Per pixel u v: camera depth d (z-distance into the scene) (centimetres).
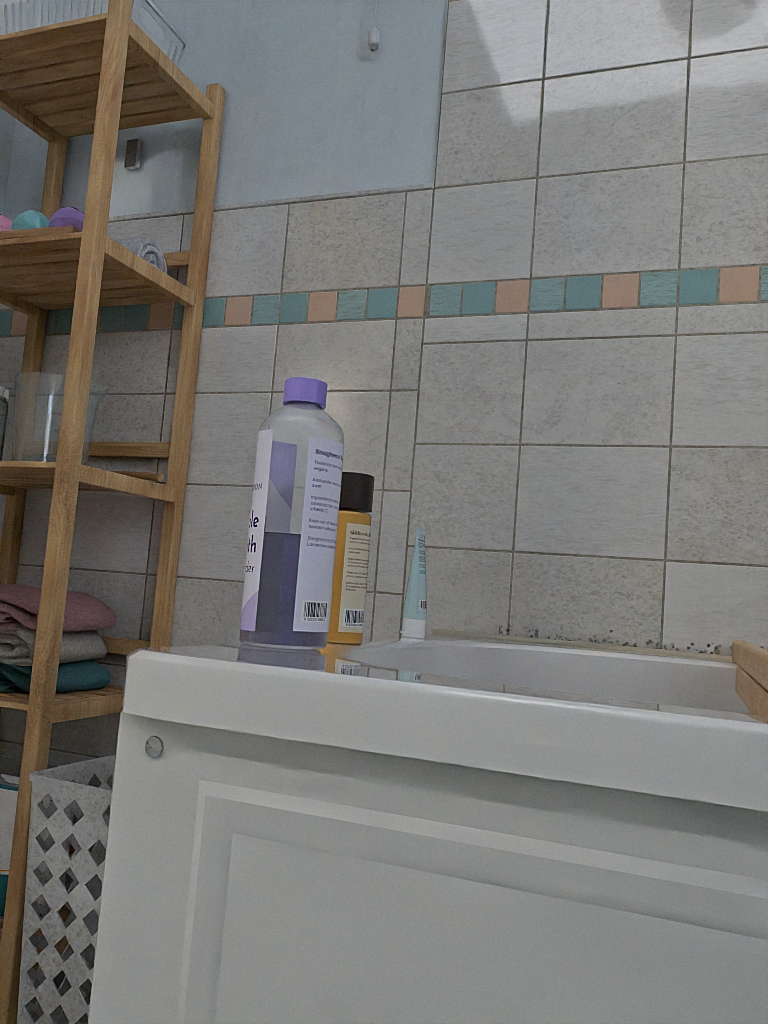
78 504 145.1
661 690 101.6
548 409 118.2
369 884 48.6
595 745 43.9
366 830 48.8
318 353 132.0
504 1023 45.2
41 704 109.6
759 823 42.1
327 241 133.7
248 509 133.2
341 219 133.2
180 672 53.2
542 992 44.7
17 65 132.8
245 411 135.4
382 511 125.3
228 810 52.0
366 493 80.7
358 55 136.4
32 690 110.3
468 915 46.5
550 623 114.8
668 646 109.1
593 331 117.2
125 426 143.4
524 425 119.2
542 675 103.9
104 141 116.5
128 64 130.3
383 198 131.0
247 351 136.6
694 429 111.0
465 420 122.3
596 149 120.0
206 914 51.7
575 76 122.3
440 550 121.4
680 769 42.4
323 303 132.7
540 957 44.9
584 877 44.3
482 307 123.3
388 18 135.3
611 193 118.5
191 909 52.3
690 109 115.9
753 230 111.3
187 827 53.3
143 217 147.1
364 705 48.6
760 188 111.5
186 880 52.9
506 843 46.1
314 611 67.4
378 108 134.0
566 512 115.7
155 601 134.3
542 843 45.6
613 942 43.7
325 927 49.3
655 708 45.2
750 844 42.1
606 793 44.8
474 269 124.4
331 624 78.9
